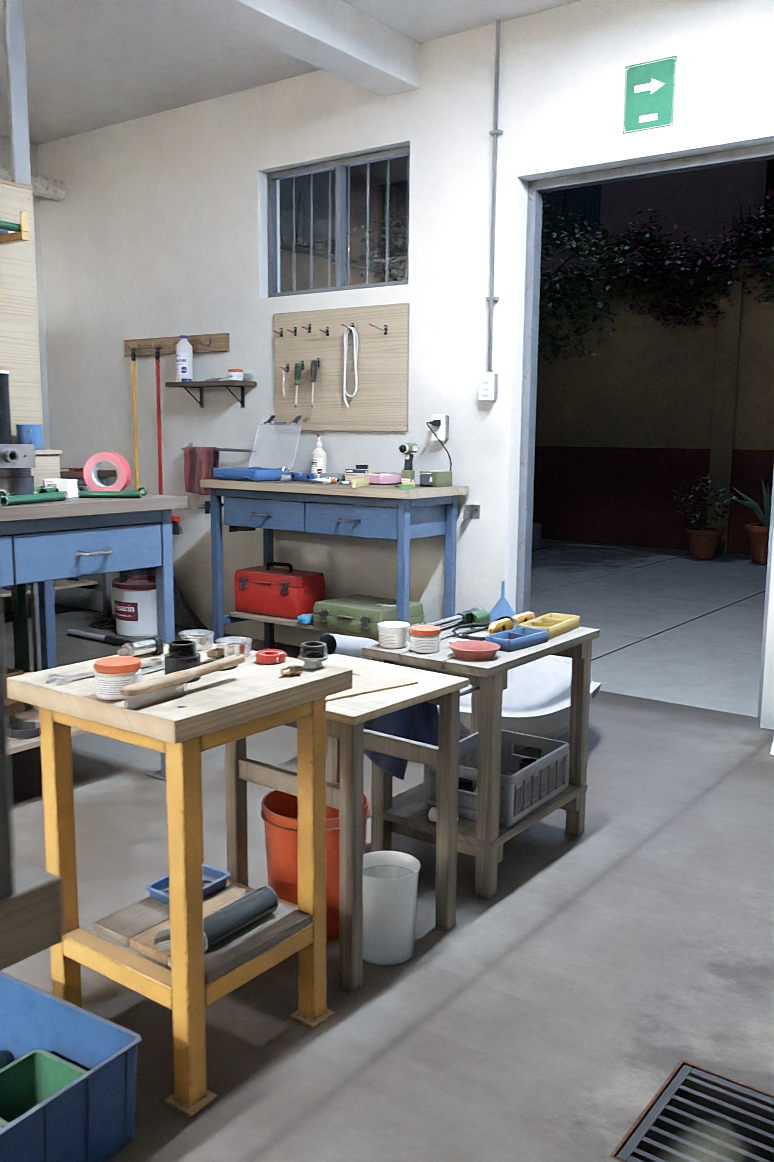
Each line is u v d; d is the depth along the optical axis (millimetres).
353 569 4826
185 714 1502
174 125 5179
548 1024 1865
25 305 3334
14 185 3258
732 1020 1883
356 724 1889
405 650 2425
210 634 1948
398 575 4123
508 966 2067
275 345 4928
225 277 5094
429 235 4355
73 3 3901
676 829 2792
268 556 5027
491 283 4169
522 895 2385
